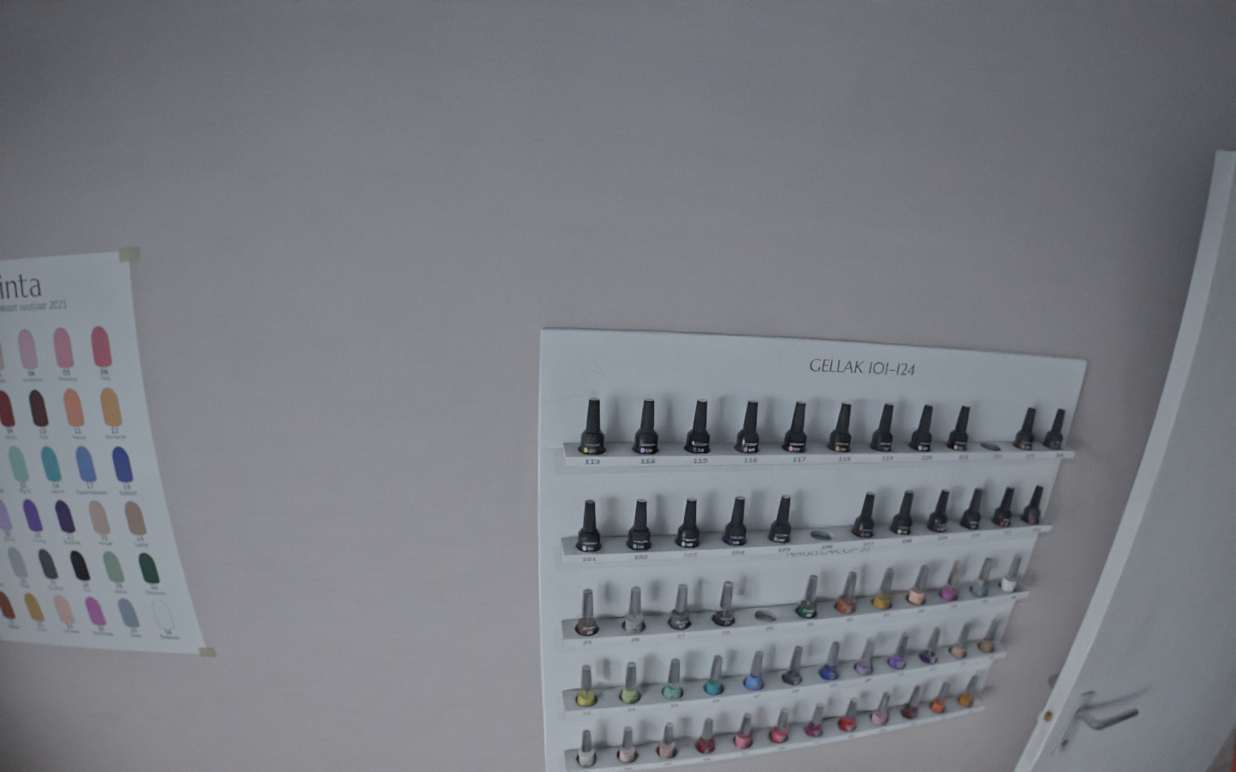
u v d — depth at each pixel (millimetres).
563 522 895
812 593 1013
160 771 872
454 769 1024
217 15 554
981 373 992
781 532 946
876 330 928
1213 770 2248
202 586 790
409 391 784
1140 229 994
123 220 602
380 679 922
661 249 806
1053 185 918
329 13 596
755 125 777
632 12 688
